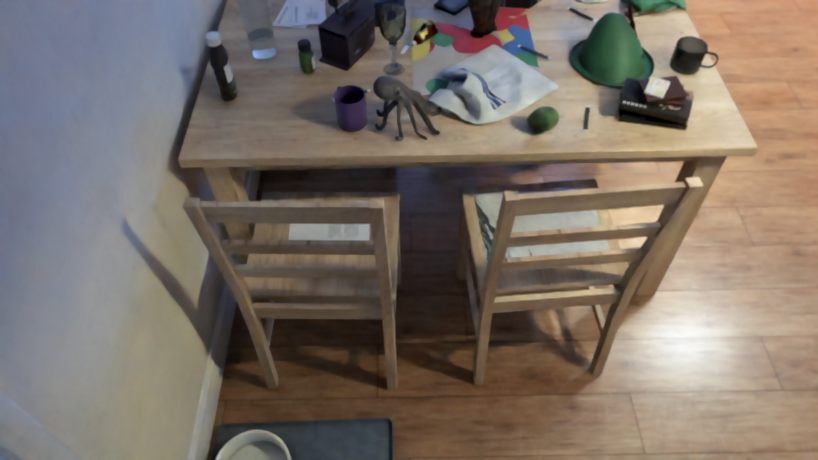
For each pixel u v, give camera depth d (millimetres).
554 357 2076
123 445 1381
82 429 1212
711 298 2208
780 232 2388
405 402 1988
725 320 2152
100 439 1281
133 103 1467
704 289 2233
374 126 1695
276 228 1865
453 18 2007
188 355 1793
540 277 1736
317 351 2108
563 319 2167
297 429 1937
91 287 1257
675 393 1989
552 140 1647
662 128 1668
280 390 2022
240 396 2011
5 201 995
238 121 1719
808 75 2978
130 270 1433
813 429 1908
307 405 1988
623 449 1881
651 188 1318
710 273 2275
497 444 1898
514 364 2063
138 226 1480
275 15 2044
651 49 1888
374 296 1710
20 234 1032
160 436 1583
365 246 1438
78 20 1228
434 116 1716
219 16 2157
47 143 1114
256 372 2063
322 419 1958
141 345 1483
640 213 2461
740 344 2093
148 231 1536
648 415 1946
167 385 1635
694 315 2167
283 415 1969
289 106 1754
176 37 1750
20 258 1031
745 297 2208
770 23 3252
